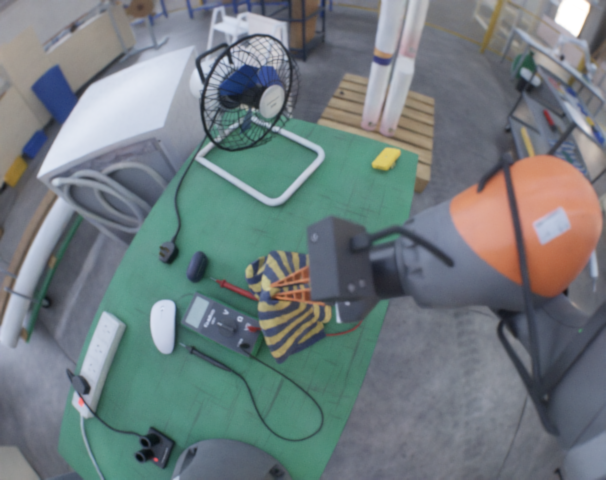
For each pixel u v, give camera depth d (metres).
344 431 0.965
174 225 0.556
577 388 0.067
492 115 1.979
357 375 0.412
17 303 0.908
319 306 0.440
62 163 0.593
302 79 2.133
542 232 0.128
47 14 2.190
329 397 0.396
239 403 0.391
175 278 0.499
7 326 0.813
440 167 1.635
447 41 2.888
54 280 1.300
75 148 0.618
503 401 0.931
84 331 1.157
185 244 0.534
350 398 0.393
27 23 1.800
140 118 0.643
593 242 0.106
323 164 0.621
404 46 1.161
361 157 0.630
